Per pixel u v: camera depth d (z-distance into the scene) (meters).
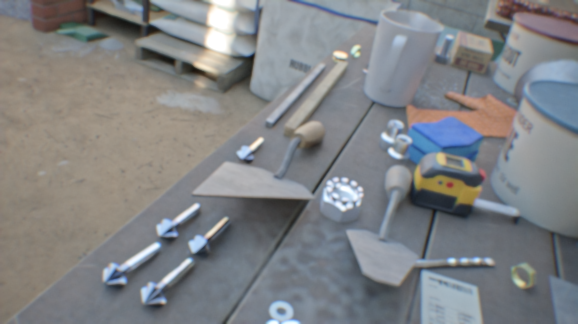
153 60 2.886
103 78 2.608
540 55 0.988
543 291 0.529
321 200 0.589
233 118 2.498
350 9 2.986
